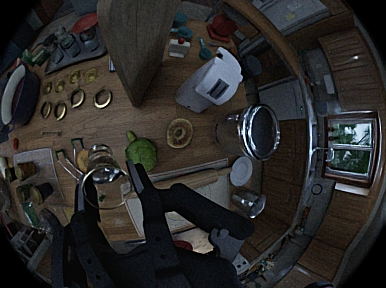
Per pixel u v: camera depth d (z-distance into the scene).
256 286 0.614
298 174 1.182
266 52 1.301
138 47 0.132
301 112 1.060
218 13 0.596
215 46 0.475
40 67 0.157
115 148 0.353
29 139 0.177
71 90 0.269
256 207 0.477
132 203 0.373
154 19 0.111
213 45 0.466
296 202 1.160
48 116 0.228
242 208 0.457
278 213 1.467
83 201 0.051
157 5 0.085
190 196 0.069
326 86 0.805
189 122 0.410
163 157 0.415
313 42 0.689
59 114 0.255
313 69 1.000
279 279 0.569
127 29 0.076
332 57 0.501
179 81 0.422
